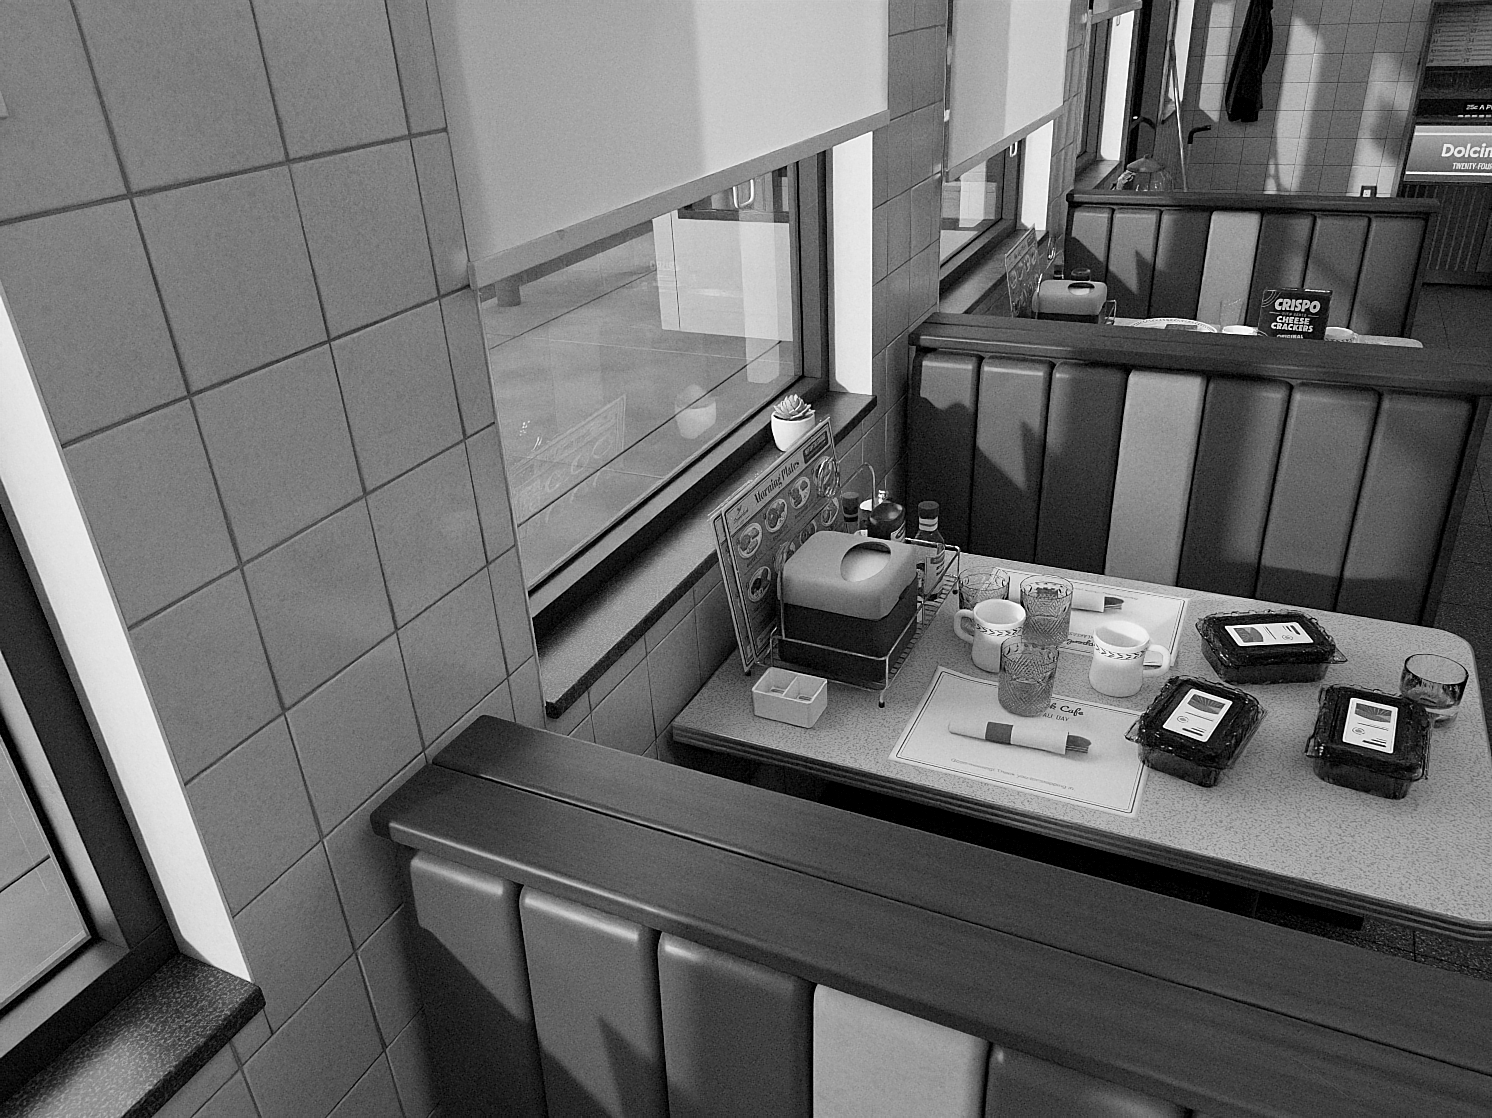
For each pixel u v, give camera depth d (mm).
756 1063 1024
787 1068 1008
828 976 922
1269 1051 825
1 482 852
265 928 1063
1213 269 3730
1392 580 2246
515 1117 1239
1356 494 2217
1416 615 2255
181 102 847
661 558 1777
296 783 1068
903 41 2242
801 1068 1006
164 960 1080
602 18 1276
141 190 830
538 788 1138
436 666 1230
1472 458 2096
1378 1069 807
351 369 1046
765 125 1695
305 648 1051
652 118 1406
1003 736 1632
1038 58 3200
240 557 967
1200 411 2287
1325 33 6472
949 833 2570
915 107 2372
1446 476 2131
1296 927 2274
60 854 1010
